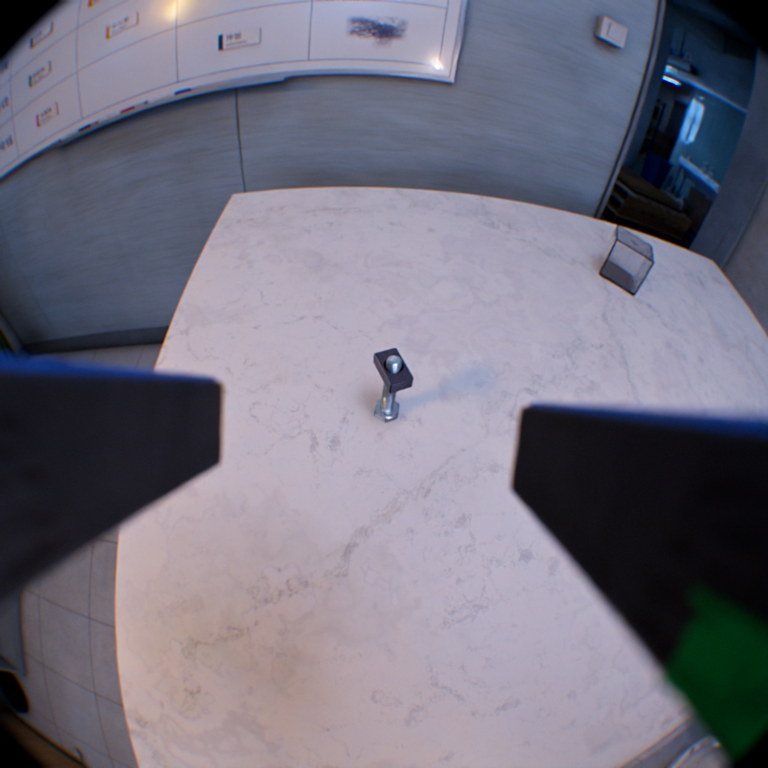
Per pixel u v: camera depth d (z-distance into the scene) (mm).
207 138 738
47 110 406
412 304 433
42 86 316
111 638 700
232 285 431
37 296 997
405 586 256
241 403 335
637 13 338
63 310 1105
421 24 525
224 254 471
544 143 823
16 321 1056
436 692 206
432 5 473
